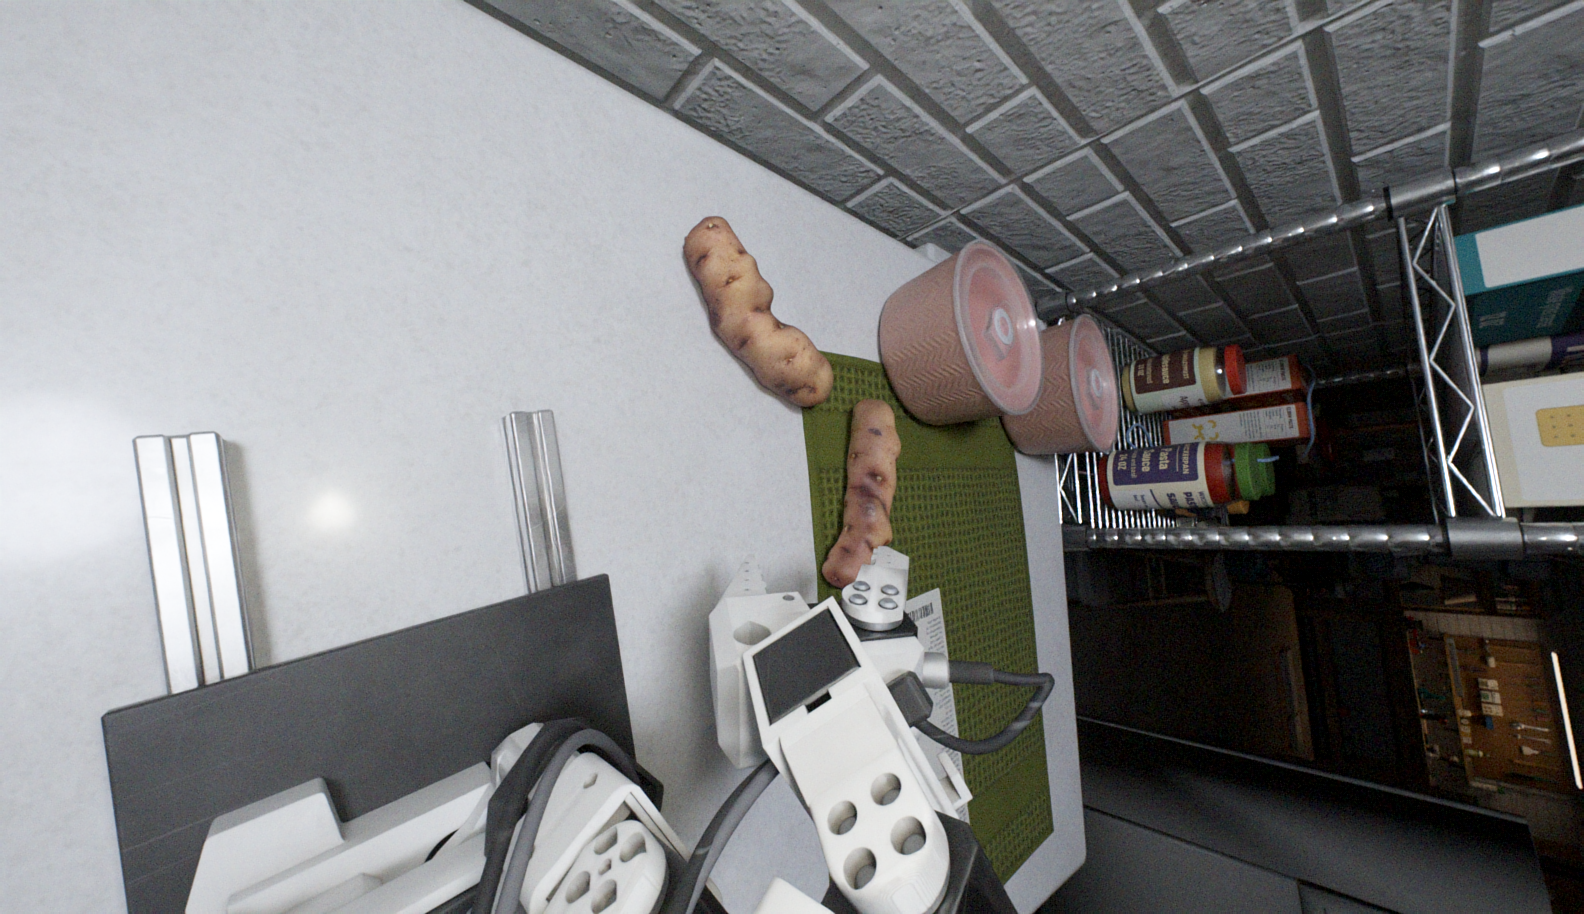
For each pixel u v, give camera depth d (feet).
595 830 0.453
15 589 0.549
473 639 0.729
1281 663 18.908
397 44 0.824
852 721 0.380
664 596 1.012
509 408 0.872
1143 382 2.796
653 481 1.022
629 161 1.063
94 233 0.609
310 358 0.718
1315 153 1.777
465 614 0.727
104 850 0.568
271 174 0.713
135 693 0.592
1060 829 1.887
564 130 0.983
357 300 0.758
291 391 0.702
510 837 0.385
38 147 0.590
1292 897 4.681
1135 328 3.289
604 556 0.946
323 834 0.577
